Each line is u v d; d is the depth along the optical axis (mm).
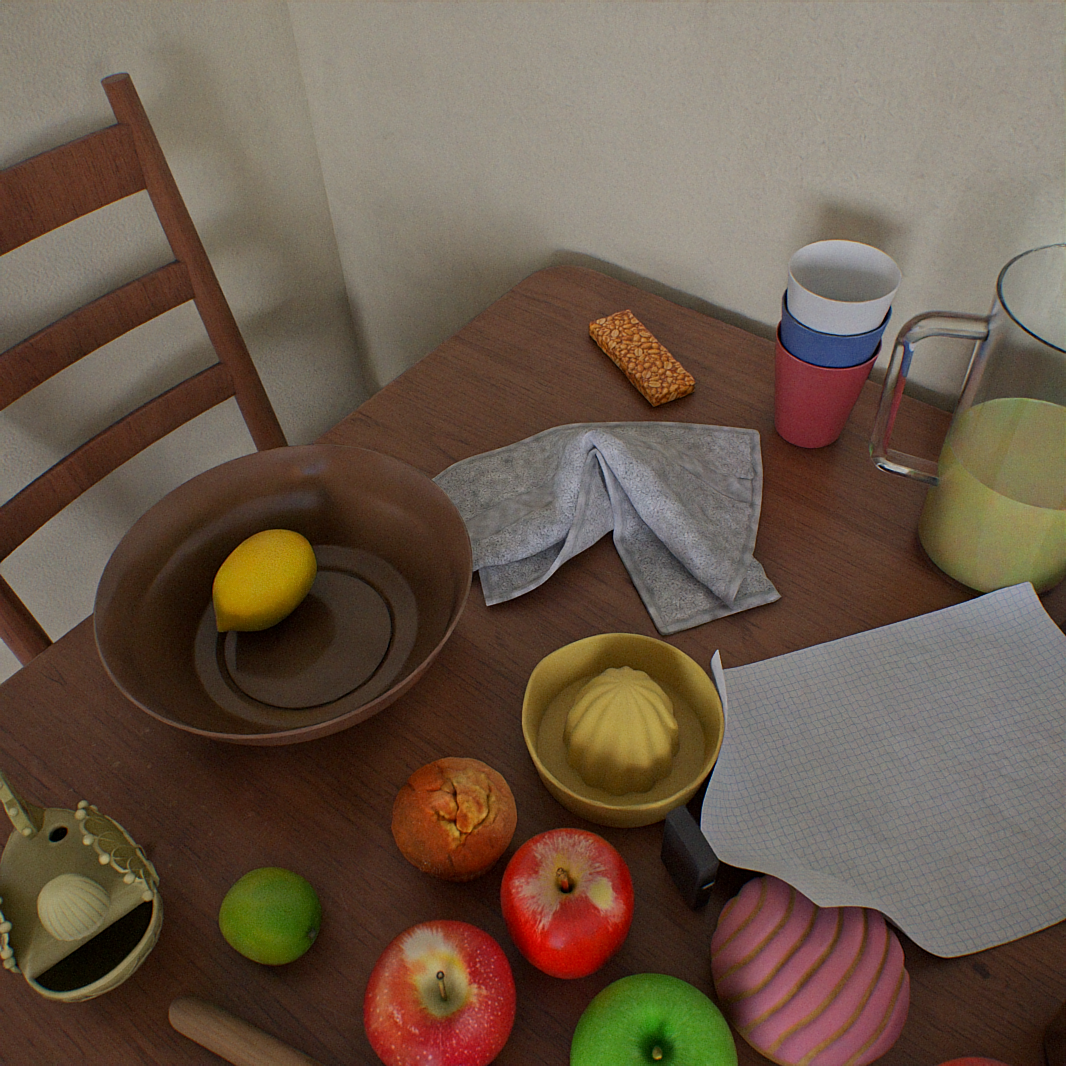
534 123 948
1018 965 529
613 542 736
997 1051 502
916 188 756
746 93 793
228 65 1029
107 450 998
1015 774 602
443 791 539
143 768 620
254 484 706
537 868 508
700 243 915
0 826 596
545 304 936
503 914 512
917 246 785
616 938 498
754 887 519
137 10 925
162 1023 520
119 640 613
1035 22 639
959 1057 460
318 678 654
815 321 699
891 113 732
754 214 859
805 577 709
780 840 578
